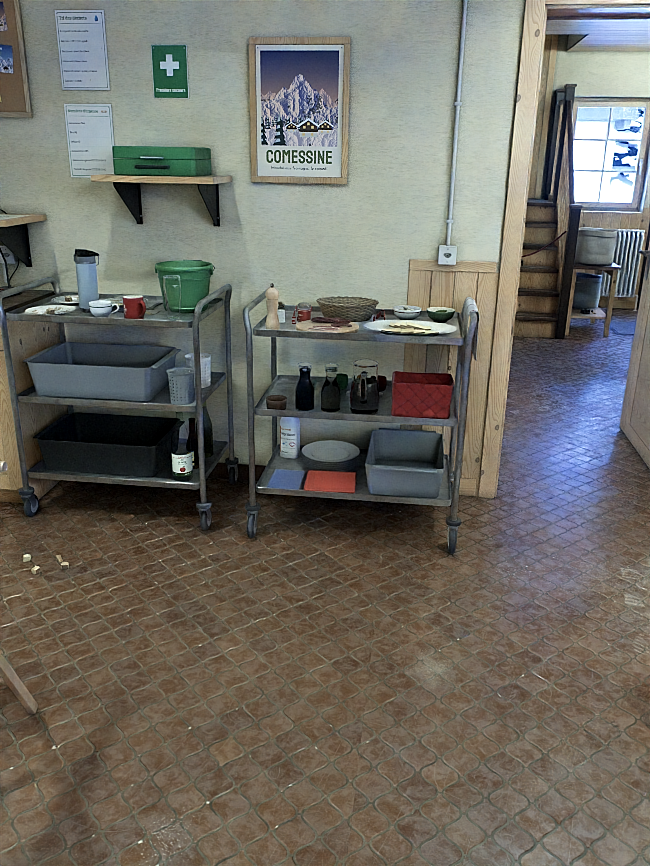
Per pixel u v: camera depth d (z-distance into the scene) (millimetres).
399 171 3075
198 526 3201
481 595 2728
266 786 1888
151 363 3366
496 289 3184
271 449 3586
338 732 2071
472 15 2847
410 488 3017
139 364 3375
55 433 3337
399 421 2870
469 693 2228
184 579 2799
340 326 2916
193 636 2470
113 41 3048
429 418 2929
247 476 3645
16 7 3035
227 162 3153
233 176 3170
